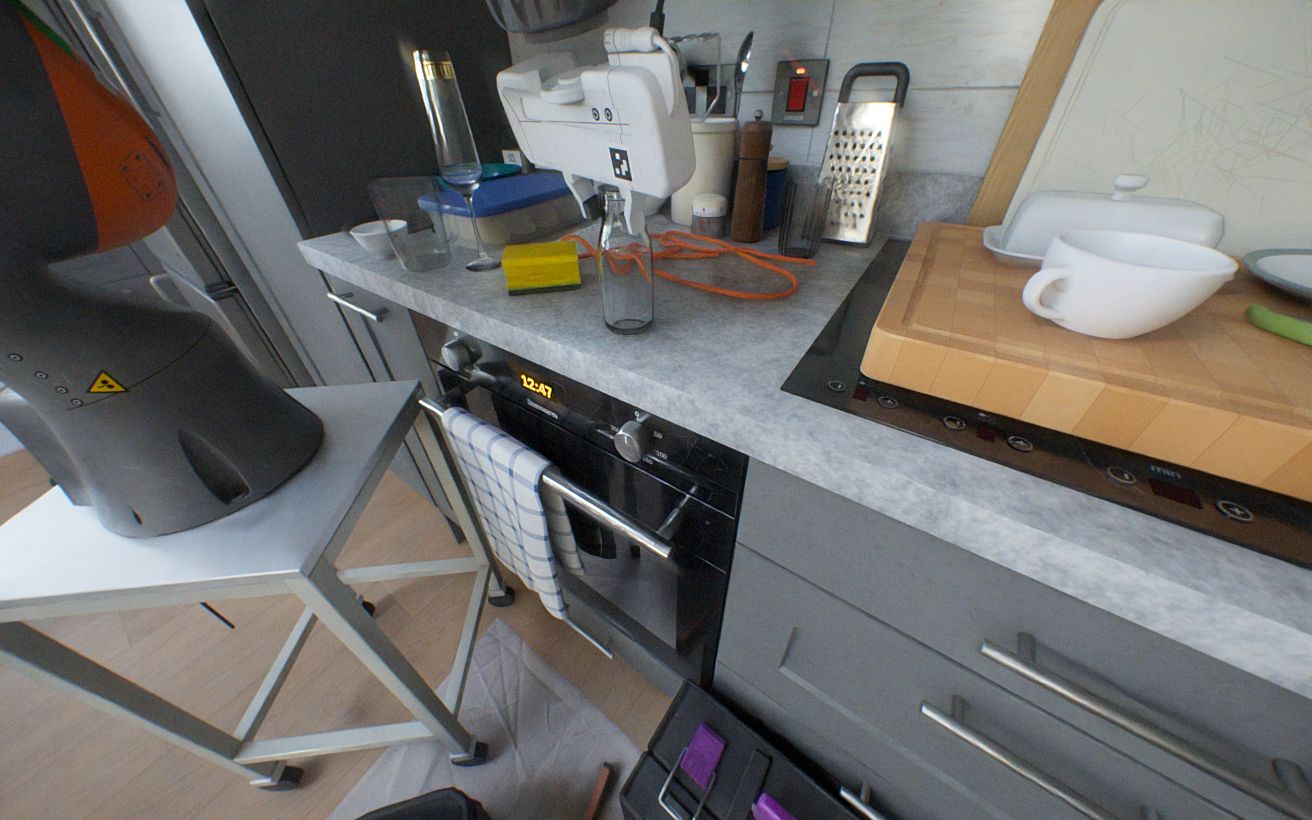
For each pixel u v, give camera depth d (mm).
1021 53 545
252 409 528
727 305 509
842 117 608
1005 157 577
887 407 337
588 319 487
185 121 875
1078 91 506
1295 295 348
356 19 752
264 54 673
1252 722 248
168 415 461
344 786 866
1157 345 305
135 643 1102
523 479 549
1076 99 508
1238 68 438
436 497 1180
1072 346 307
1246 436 244
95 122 368
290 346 1331
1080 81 503
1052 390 286
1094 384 272
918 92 619
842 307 488
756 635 531
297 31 696
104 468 454
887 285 537
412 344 727
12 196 347
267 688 827
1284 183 446
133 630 1129
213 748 708
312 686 1013
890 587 361
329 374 1239
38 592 436
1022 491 272
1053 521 253
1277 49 422
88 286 441
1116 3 468
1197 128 465
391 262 665
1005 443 302
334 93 759
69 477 505
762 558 447
